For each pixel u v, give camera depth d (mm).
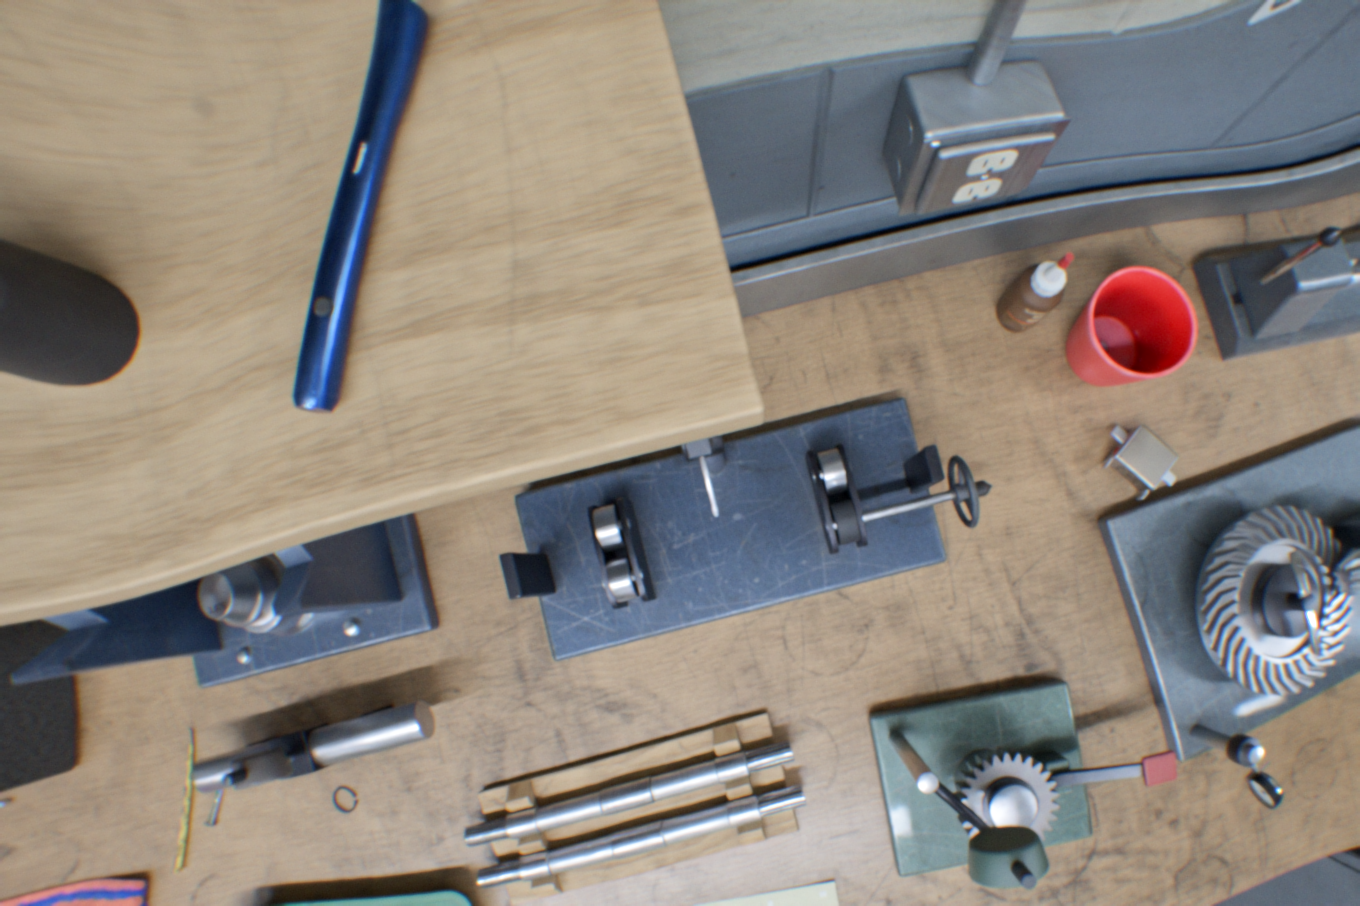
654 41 221
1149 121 564
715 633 732
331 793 725
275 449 216
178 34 221
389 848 723
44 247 218
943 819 703
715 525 708
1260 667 650
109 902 705
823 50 409
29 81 220
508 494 737
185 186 219
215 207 219
